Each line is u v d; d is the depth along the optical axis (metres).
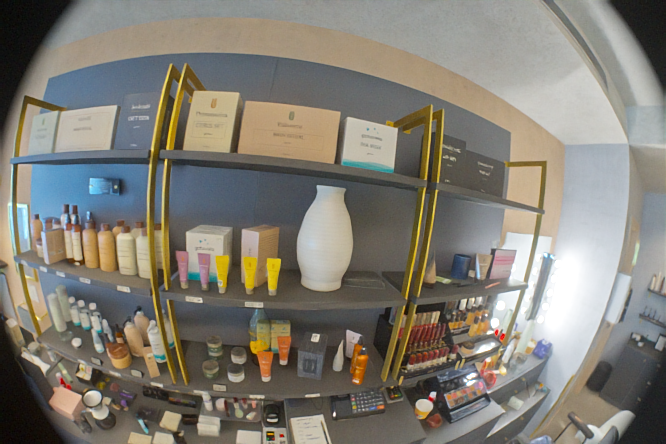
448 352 0.861
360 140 0.676
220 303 0.560
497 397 1.090
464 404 0.916
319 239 0.662
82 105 0.518
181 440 0.533
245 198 0.797
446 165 0.766
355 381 0.750
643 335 1.029
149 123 0.504
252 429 0.753
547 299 1.433
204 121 0.551
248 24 0.687
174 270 0.683
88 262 0.485
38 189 0.486
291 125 0.623
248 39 0.703
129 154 0.434
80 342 0.483
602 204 1.019
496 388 1.058
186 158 0.483
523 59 0.647
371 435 0.751
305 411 0.835
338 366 0.811
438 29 0.661
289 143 0.631
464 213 1.058
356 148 0.677
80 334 0.538
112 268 0.521
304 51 0.770
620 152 0.827
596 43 0.456
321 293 0.696
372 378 0.789
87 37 0.437
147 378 0.530
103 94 0.548
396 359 0.798
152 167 0.476
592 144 1.061
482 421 0.820
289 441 0.678
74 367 0.589
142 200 0.688
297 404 0.850
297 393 0.672
